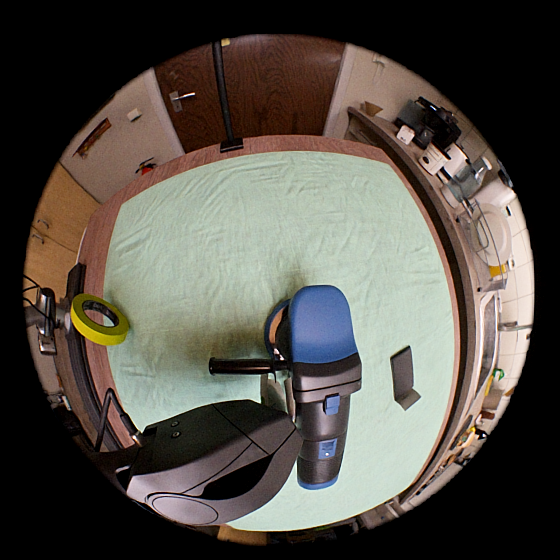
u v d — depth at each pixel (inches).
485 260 6.60
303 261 9.25
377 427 7.24
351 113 17.82
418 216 10.80
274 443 2.46
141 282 8.62
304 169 10.86
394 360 7.96
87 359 6.62
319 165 11.08
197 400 7.43
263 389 4.89
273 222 9.67
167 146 20.19
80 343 6.33
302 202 10.09
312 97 15.18
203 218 9.62
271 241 9.41
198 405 7.36
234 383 7.81
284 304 7.87
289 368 4.95
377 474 5.71
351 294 8.99
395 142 12.37
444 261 10.12
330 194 10.39
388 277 9.32
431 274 9.63
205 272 8.92
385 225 10.15
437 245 10.40
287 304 7.82
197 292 8.68
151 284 8.63
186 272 8.88
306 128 24.42
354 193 10.59
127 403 6.62
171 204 9.87
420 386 7.83
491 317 9.27
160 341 7.99
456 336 8.71
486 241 5.68
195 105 12.91
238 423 2.66
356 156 11.92
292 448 2.63
